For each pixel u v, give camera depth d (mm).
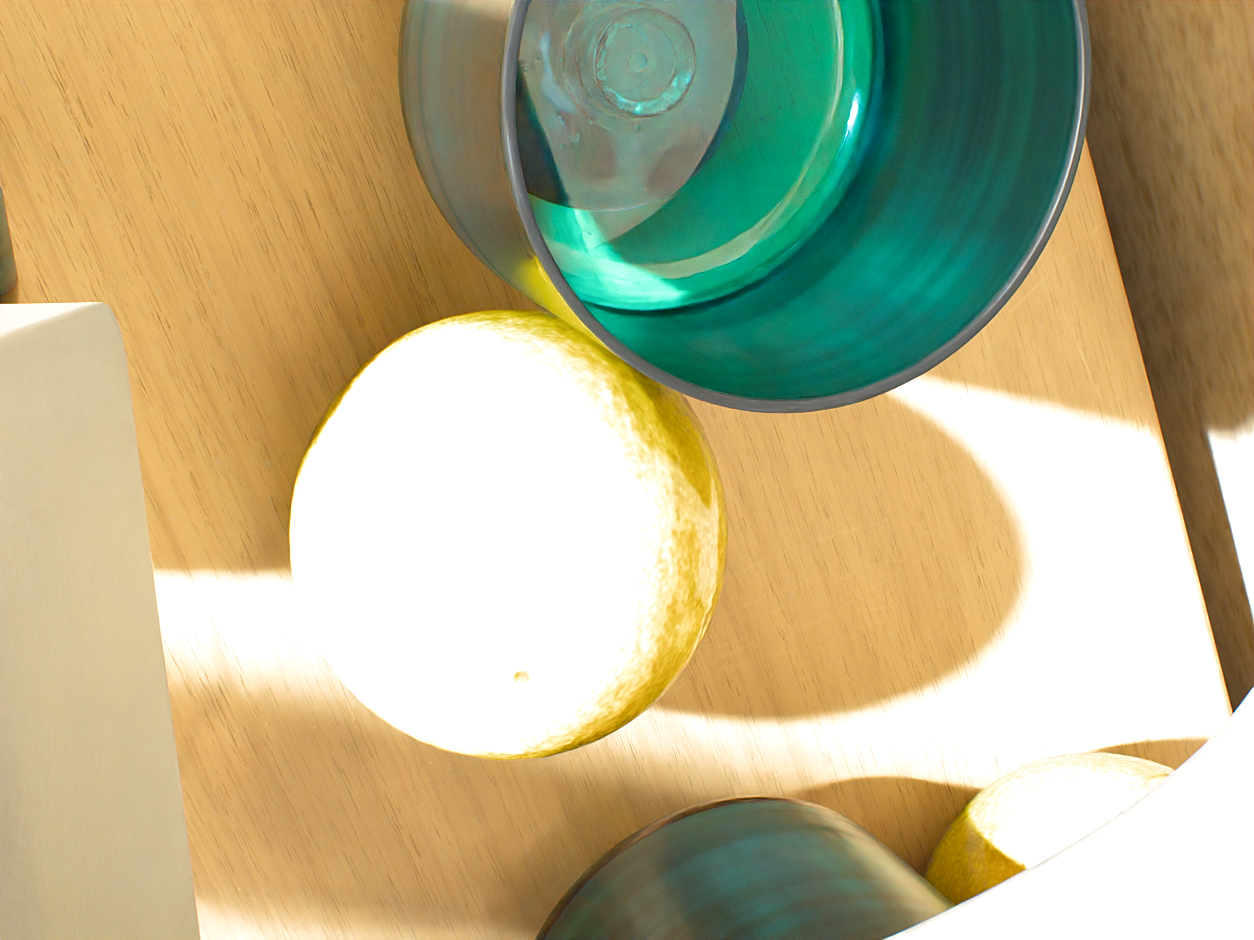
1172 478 401
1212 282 392
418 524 280
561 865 372
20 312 100
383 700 294
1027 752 403
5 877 90
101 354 105
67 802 98
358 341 333
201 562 333
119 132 311
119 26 307
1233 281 385
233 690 341
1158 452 396
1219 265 387
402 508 282
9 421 90
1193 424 423
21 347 92
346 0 318
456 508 279
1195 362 411
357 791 353
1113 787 363
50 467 96
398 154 328
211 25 312
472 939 369
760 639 375
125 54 309
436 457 282
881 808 394
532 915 372
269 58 316
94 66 307
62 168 310
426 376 292
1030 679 399
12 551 90
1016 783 375
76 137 309
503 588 278
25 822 92
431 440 284
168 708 118
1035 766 379
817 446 369
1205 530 439
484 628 280
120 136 311
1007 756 402
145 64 310
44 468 95
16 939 92
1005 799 372
